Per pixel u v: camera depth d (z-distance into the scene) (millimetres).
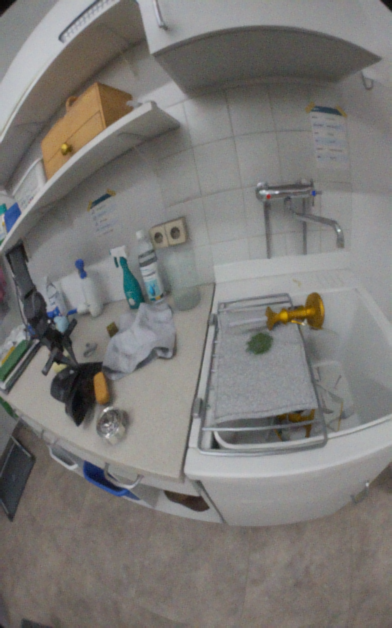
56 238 810
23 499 921
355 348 527
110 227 744
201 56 266
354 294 516
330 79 294
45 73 226
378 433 219
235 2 127
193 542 784
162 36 193
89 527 860
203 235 703
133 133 421
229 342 496
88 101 312
